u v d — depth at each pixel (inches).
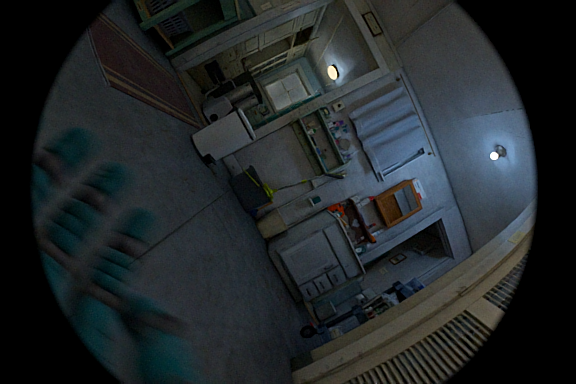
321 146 97.85
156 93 51.48
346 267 85.31
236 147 66.36
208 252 37.69
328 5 121.48
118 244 3.25
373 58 95.02
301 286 84.89
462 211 104.85
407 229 105.50
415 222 105.77
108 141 25.29
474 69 64.26
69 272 2.46
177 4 64.24
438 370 29.56
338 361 40.14
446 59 73.02
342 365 39.40
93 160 21.28
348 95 96.15
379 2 86.39
